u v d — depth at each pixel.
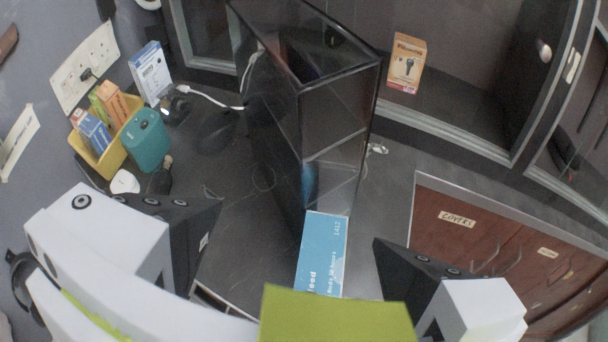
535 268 0.384
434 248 0.512
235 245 0.312
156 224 0.058
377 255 0.122
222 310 1.089
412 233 0.509
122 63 0.521
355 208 0.340
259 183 0.369
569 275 0.361
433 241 0.496
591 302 0.310
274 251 0.308
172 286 0.065
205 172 0.382
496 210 0.336
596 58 0.170
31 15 0.185
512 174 0.322
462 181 0.357
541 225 0.292
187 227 0.076
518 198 0.325
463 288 0.063
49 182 0.341
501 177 0.339
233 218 0.335
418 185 0.416
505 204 0.322
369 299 0.267
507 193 0.334
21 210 0.243
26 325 0.190
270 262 0.299
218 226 0.328
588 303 0.328
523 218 0.311
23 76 0.212
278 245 0.312
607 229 0.178
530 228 0.329
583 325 0.352
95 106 0.414
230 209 0.344
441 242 0.486
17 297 0.183
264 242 0.315
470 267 0.473
